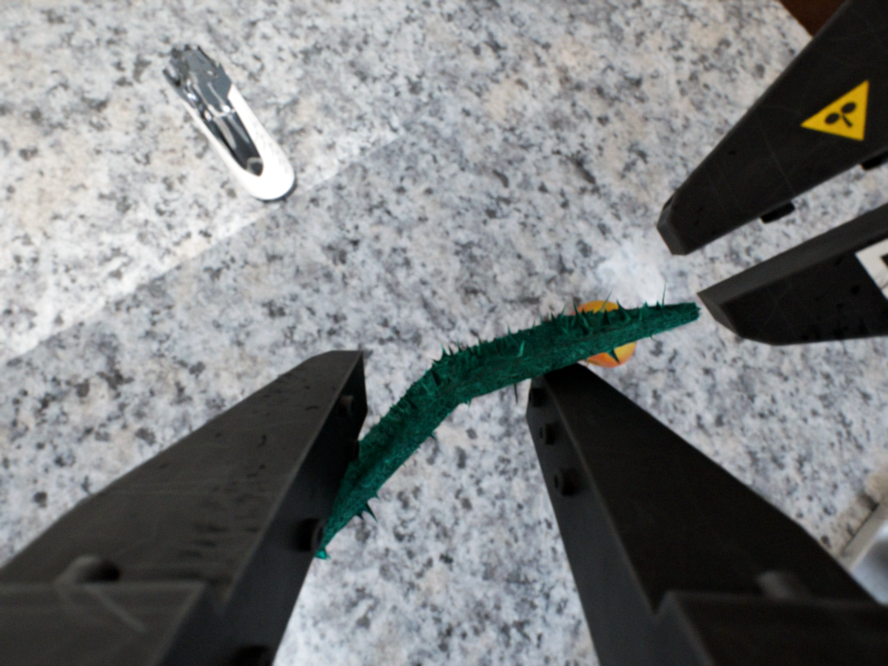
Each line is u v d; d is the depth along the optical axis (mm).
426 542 273
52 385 262
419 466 282
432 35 361
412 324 303
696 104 386
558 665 268
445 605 266
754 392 331
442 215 325
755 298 79
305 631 252
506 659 265
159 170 301
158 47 321
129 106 308
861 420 339
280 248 301
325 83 336
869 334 72
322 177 318
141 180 297
